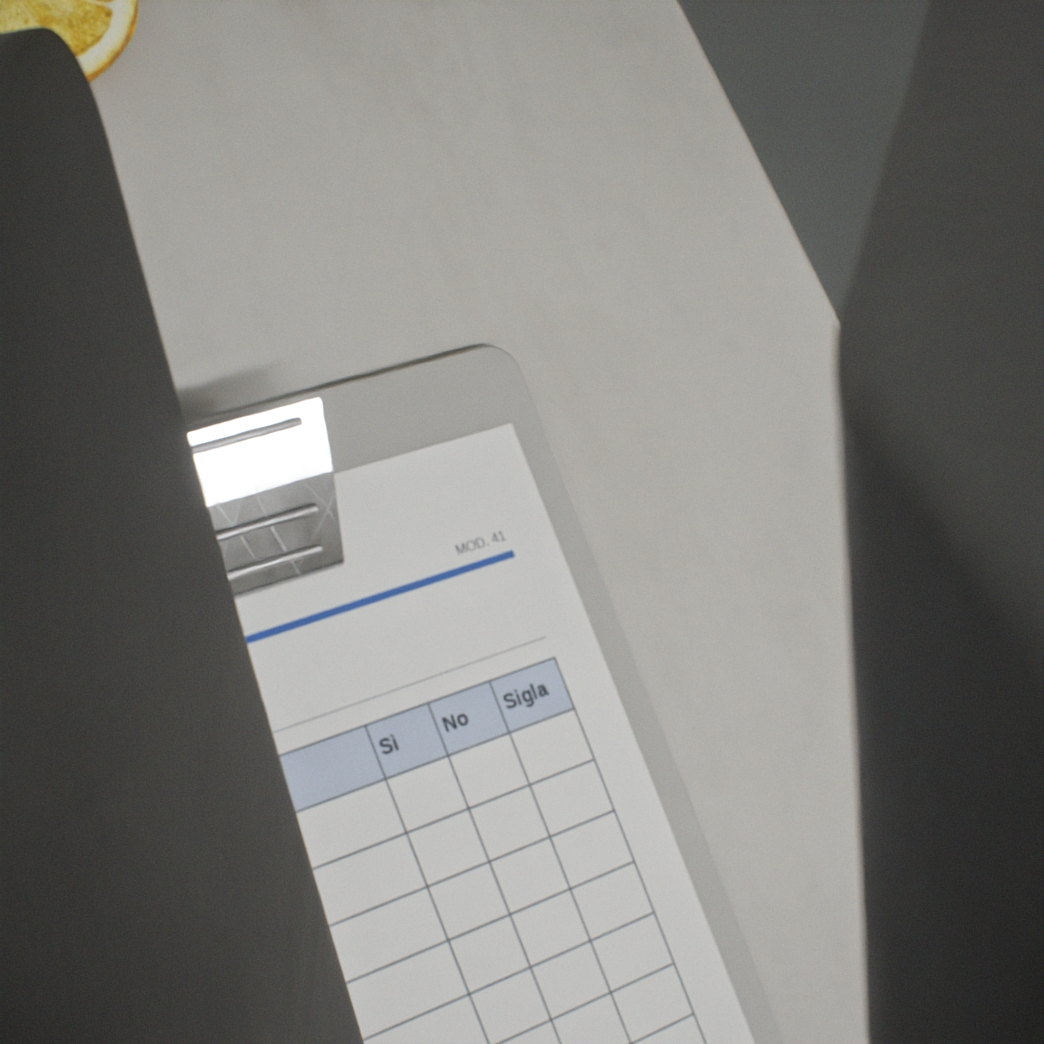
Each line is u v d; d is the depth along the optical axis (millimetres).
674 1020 506
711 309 574
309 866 70
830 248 836
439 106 552
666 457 554
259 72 530
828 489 576
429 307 534
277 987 64
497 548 520
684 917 515
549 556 526
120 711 51
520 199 556
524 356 543
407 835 488
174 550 57
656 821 519
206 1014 55
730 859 530
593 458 544
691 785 531
